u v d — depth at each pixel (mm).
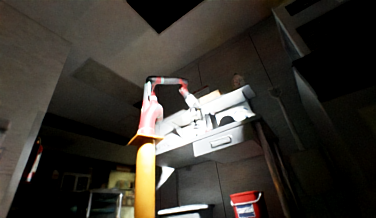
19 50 1823
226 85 2329
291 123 1637
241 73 2268
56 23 2137
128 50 2579
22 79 1746
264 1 2186
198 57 2833
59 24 2152
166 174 2319
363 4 1164
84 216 5090
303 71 1062
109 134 4799
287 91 1845
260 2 2191
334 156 1182
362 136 741
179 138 2433
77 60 2631
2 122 943
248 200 1268
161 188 2276
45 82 1913
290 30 1398
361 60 869
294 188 1494
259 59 2195
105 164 6552
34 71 1864
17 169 1469
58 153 5439
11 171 1436
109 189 5764
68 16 2084
